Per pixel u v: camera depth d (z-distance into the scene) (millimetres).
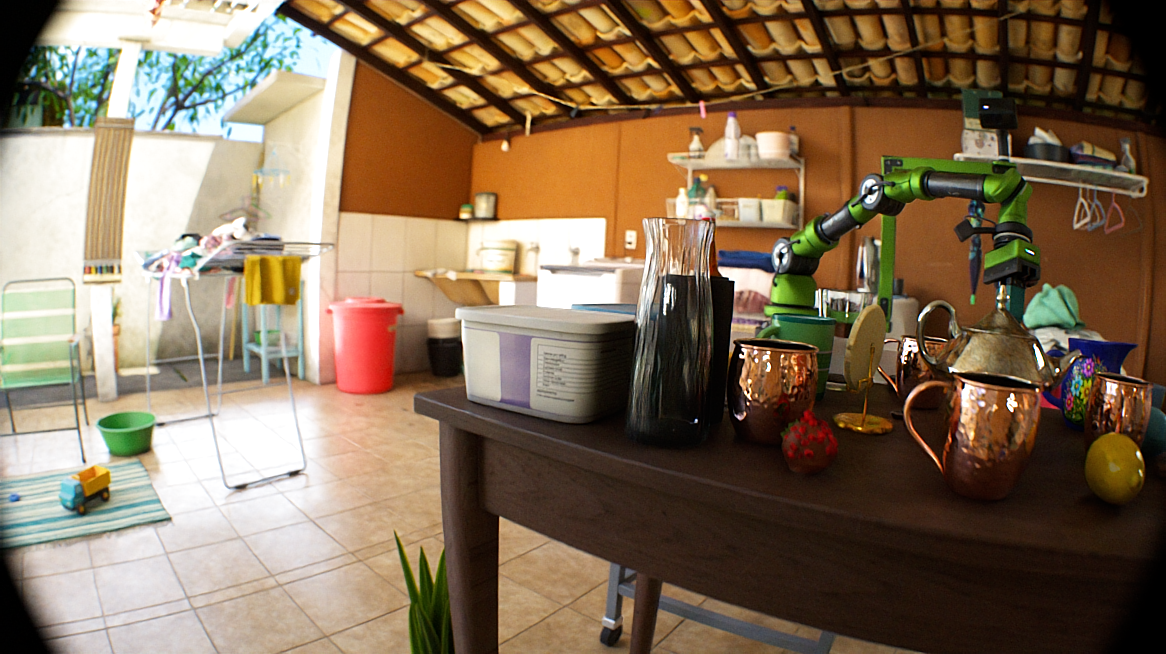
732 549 446
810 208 3084
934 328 2676
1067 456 420
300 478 2143
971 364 445
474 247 4838
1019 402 316
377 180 4073
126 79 2446
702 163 3299
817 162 3025
